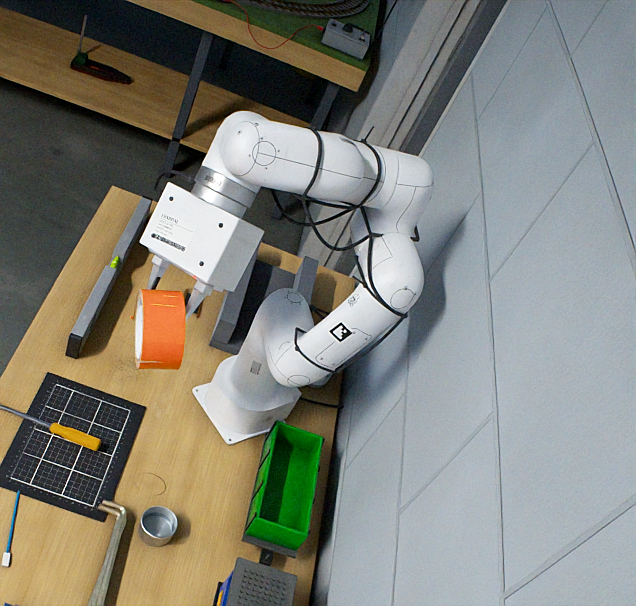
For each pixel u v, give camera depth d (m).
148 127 2.969
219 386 1.258
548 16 1.047
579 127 0.819
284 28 2.552
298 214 3.282
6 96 3.132
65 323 1.332
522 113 1.022
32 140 2.999
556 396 0.674
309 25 2.642
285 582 1.001
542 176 0.878
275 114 3.363
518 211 0.916
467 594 0.703
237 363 1.236
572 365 0.665
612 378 0.595
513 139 1.023
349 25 2.570
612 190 0.697
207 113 3.177
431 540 0.828
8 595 1.003
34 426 1.177
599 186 0.726
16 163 2.878
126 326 1.376
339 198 0.903
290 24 2.592
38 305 2.471
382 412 1.178
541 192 0.866
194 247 0.903
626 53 0.758
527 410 0.719
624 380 0.577
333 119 3.691
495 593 0.654
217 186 0.884
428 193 0.963
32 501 1.101
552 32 1.008
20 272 2.534
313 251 2.976
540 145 0.917
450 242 1.144
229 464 1.263
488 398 0.816
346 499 1.197
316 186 0.868
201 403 1.316
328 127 3.795
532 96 1.004
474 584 0.697
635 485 0.519
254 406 1.257
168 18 4.077
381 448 1.118
